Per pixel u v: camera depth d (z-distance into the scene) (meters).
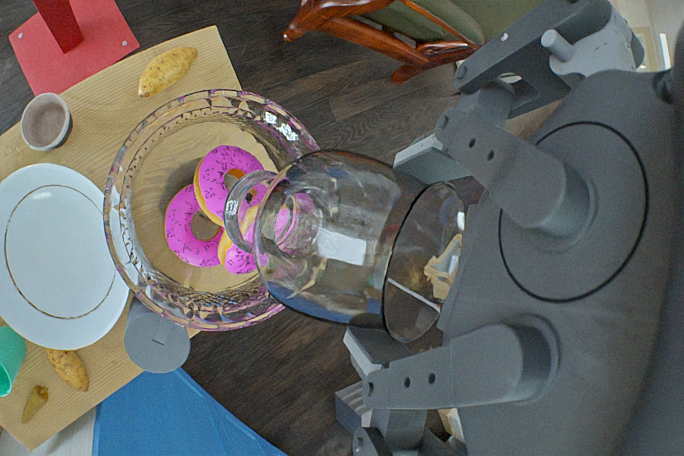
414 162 0.113
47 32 0.529
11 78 0.479
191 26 0.918
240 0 1.015
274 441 1.376
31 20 0.459
